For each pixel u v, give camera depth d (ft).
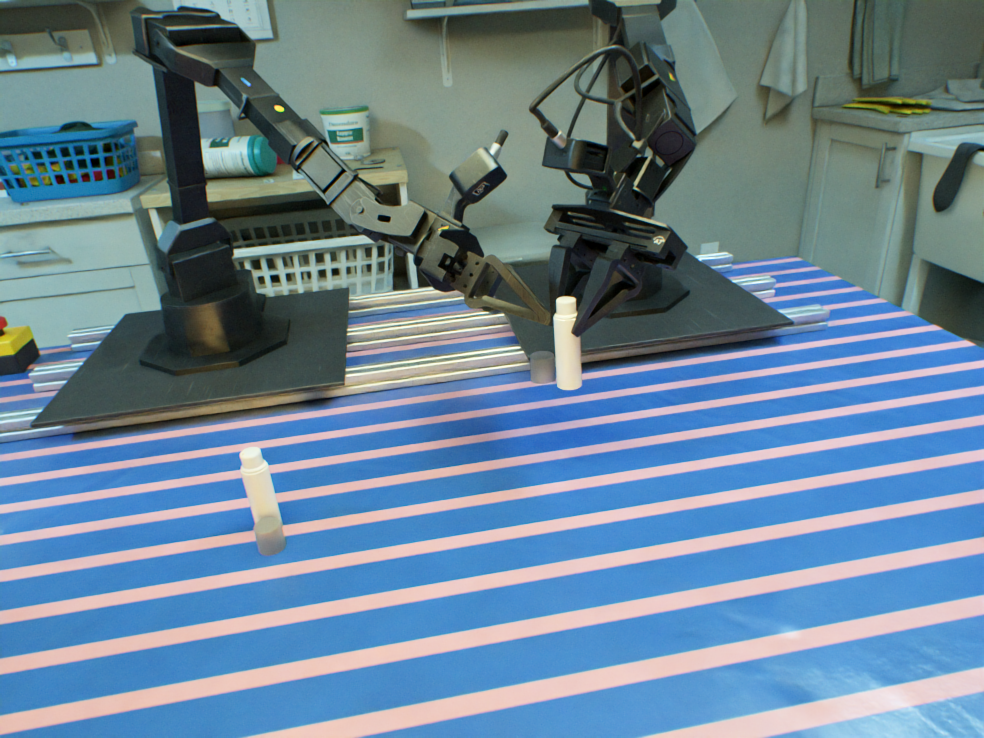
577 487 2.302
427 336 3.467
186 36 2.427
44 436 2.862
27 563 2.145
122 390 2.942
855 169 7.533
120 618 1.906
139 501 2.403
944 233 6.490
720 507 2.158
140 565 2.099
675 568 1.932
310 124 2.423
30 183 6.032
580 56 7.318
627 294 2.092
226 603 1.930
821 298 3.645
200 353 3.144
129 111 6.833
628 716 1.531
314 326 3.459
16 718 1.637
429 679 1.655
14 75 6.541
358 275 6.479
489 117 7.431
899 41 7.404
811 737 1.458
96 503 2.410
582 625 1.772
